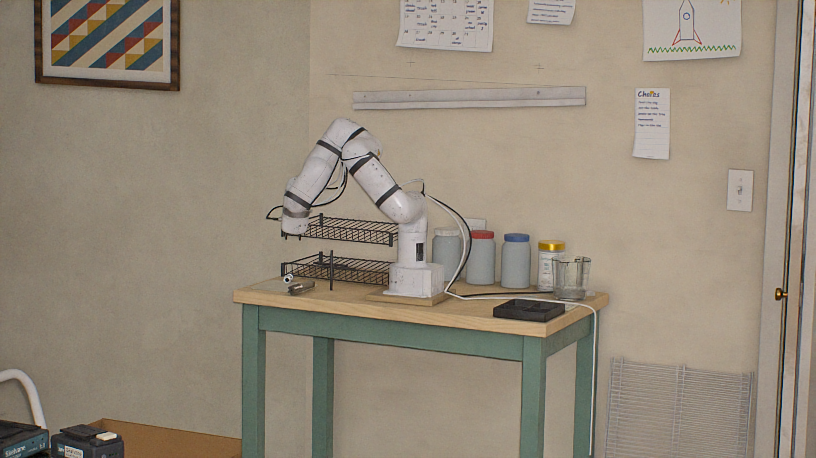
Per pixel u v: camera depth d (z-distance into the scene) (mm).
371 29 5250
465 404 5277
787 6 4705
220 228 5561
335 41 5306
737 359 4904
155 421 5760
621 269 5014
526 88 5063
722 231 4876
